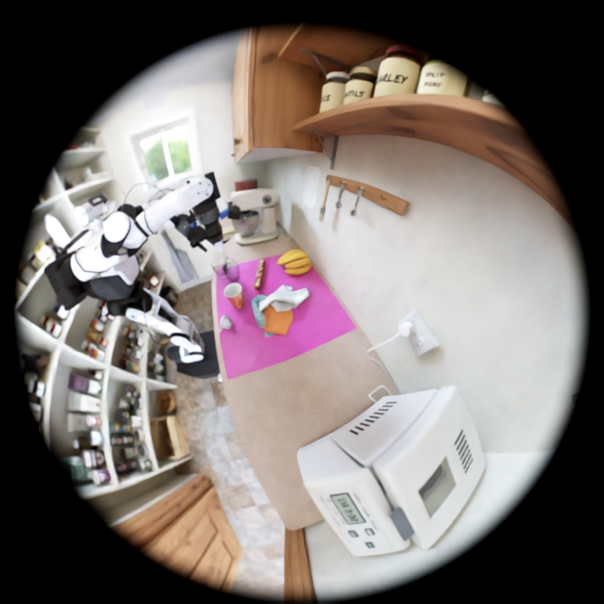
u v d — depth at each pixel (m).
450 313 0.220
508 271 0.081
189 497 0.292
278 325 0.527
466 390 0.182
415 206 0.212
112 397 0.373
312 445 0.288
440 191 0.144
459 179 0.097
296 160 0.526
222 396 1.056
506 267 0.083
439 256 0.211
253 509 0.470
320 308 0.609
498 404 0.093
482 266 0.128
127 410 0.444
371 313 0.491
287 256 0.694
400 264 0.318
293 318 0.568
